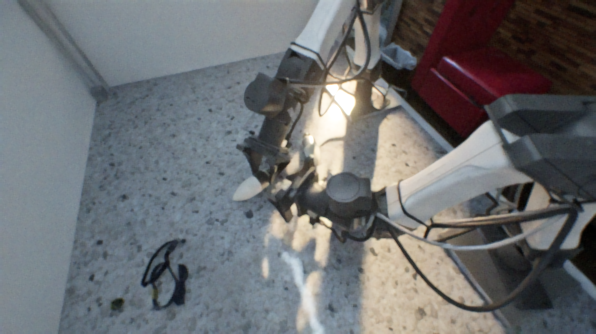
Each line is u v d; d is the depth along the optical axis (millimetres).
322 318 458
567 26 1332
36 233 464
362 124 773
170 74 934
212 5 813
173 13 789
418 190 328
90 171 661
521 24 1524
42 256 461
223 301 474
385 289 488
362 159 688
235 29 898
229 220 576
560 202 274
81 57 757
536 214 273
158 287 489
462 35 1540
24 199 462
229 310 465
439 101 1718
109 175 653
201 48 904
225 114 800
